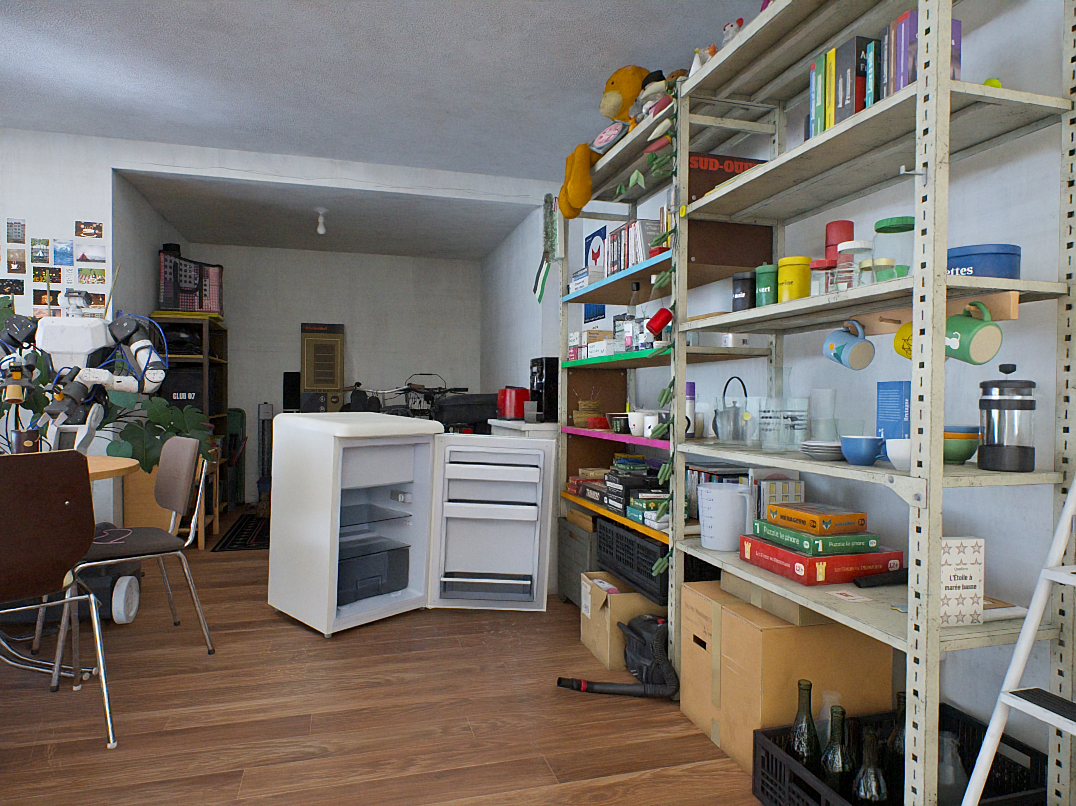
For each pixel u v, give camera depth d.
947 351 1.406
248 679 2.407
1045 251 1.667
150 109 3.621
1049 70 1.658
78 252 3.992
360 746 1.955
